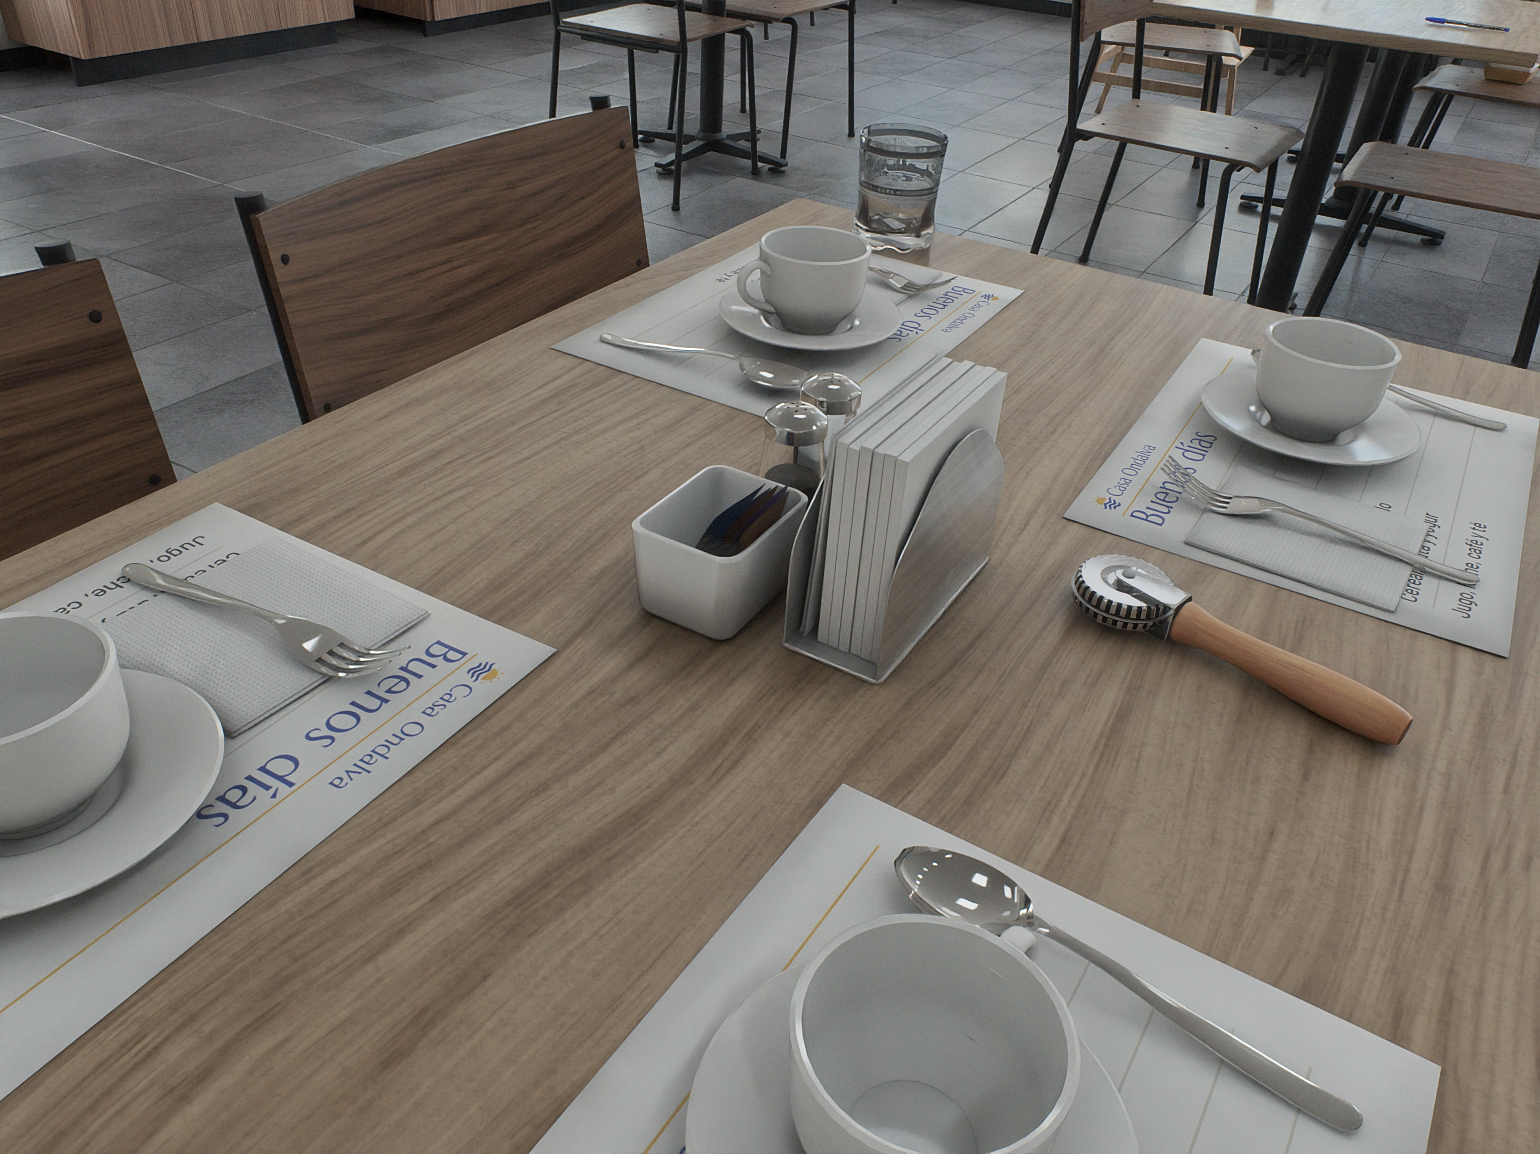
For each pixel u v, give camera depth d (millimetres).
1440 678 643
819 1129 347
